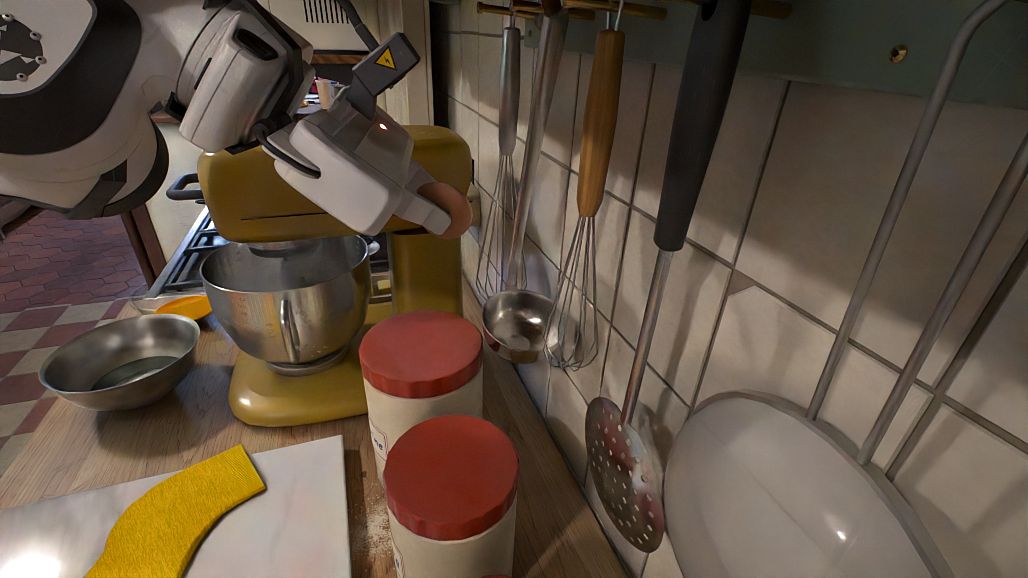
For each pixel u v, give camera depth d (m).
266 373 0.635
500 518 0.351
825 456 0.189
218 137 0.271
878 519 0.172
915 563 0.164
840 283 0.214
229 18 0.289
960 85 0.151
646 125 0.335
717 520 0.211
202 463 0.513
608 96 0.282
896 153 0.185
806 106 0.219
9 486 0.513
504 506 0.349
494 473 0.367
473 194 0.789
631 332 0.390
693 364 0.319
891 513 0.172
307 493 0.492
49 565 0.420
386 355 0.454
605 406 0.327
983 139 0.160
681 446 0.251
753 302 0.263
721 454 0.218
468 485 0.357
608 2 0.264
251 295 0.520
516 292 0.490
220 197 0.498
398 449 0.385
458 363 0.446
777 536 0.186
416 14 0.812
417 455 0.381
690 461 0.235
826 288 0.221
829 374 0.188
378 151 0.333
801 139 0.223
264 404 0.587
